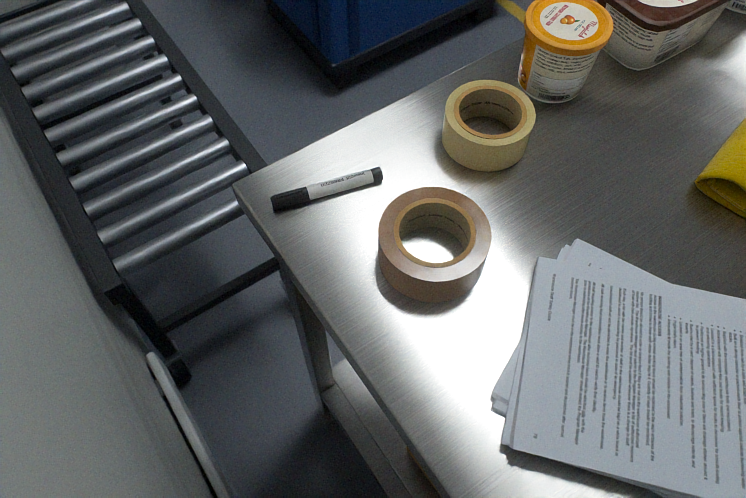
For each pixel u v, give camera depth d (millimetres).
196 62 2152
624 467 541
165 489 764
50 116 1283
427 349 624
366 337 631
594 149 760
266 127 1989
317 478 1418
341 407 1282
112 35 1399
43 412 484
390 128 781
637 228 698
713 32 871
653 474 538
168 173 1186
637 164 747
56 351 629
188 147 1947
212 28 2245
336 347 1587
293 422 1487
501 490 552
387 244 634
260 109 2031
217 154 1218
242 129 1985
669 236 692
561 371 588
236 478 1420
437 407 592
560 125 781
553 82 769
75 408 578
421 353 622
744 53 847
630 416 564
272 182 738
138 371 1112
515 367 602
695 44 858
